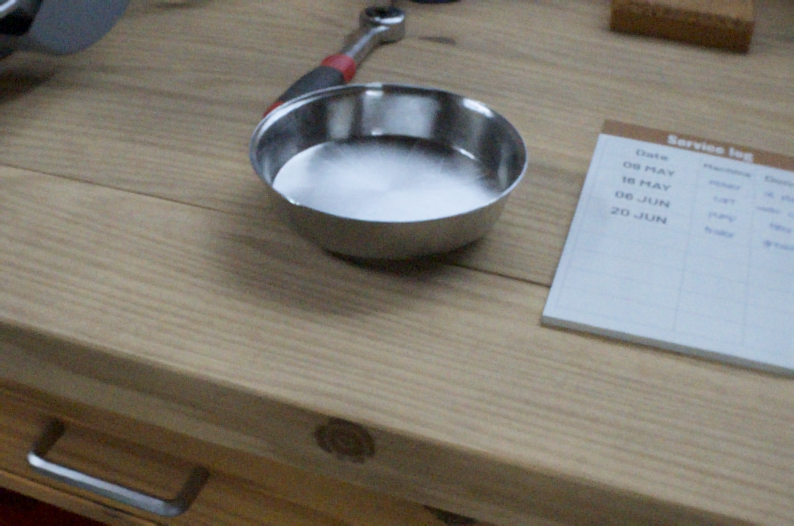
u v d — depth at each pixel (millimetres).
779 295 568
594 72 775
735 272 583
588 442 493
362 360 536
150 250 606
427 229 562
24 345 566
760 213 628
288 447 535
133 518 688
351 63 743
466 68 776
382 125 675
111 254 603
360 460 521
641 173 660
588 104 737
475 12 853
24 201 645
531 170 670
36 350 565
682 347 539
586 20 846
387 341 547
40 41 675
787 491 468
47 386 580
